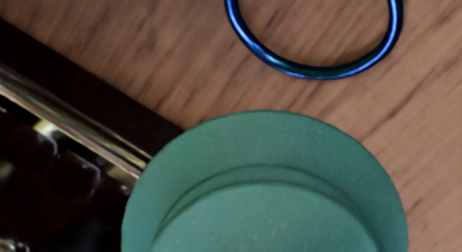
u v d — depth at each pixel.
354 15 0.330
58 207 0.405
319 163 0.132
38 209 0.410
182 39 0.363
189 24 0.358
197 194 0.129
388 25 0.321
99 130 0.374
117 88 0.388
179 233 0.123
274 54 0.345
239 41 0.354
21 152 0.397
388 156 0.354
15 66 0.378
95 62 0.385
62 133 0.375
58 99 0.375
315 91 0.352
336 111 0.353
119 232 0.398
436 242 0.365
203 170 0.133
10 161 0.402
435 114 0.337
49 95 0.375
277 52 0.350
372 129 0.351
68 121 0.377
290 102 0.359
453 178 0.348
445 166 0.347
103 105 0.379
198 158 0.133
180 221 0.123
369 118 0.349
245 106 0.367
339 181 0.133
